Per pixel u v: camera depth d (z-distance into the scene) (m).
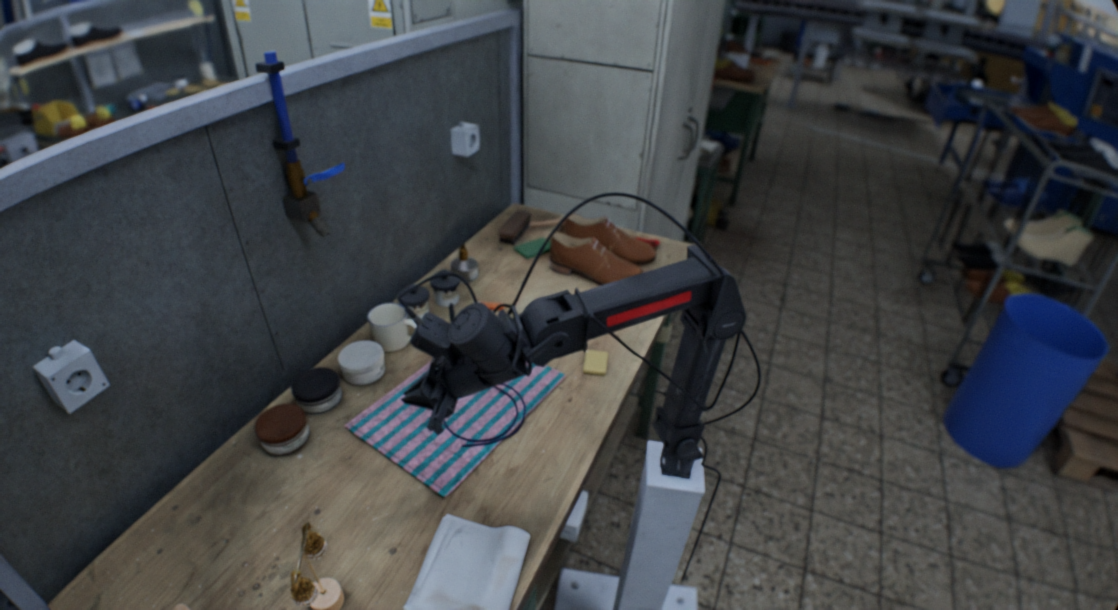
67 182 0.677
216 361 1.000
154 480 0.928
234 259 0.980
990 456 2.026
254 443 1.022
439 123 1.446
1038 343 1.749
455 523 0.898
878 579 1.674
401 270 1.471
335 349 1.252
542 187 1.902
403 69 1.256
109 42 2.558
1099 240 3.781
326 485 0.954
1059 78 3.368
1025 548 1.731
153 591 0.772
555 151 1.806
